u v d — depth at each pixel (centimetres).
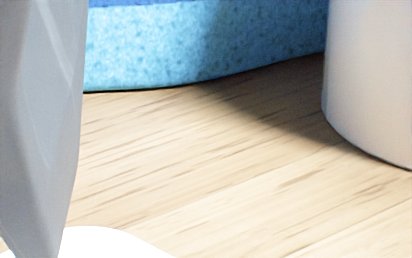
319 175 23.6
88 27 26.4
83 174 23.6
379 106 23.8
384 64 23.4
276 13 28.1
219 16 27.1
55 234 10.3
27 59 9.1
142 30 26.6
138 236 21.5
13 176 9.0
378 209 22.4
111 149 24.6
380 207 22.5
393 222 21.9
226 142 25.0
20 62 7.9
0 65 7.7
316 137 25.2
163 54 27.0
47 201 9.8
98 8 26.3
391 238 21.4
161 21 26.6
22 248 10.1
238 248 21.1
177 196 22.8
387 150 24.0
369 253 20.9
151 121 25.9
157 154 24.4
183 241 21.3
